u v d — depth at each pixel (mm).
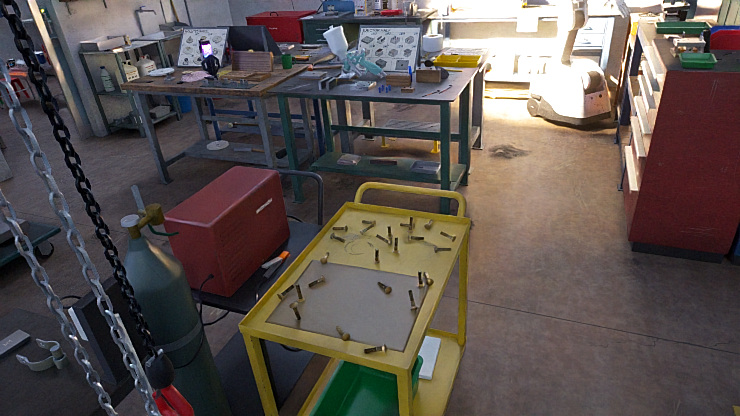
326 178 3732
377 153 4088
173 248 1560
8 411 1014
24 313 1295
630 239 2603
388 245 1581
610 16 4364
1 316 2545
